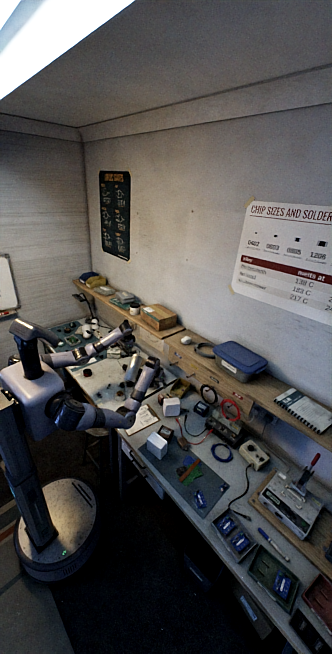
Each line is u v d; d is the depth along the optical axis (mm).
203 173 1247
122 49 734
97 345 1464
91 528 1547
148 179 1542
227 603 1479
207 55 739
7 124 1626
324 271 972
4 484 1987
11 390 1019
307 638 796
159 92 1054
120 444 1579
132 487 2018
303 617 835
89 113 1441
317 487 1217
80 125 1764
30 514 1267
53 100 1244
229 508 1099
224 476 1240
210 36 646
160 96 1100
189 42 679
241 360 1209
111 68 860
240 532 1028
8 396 1020
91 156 1927
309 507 1079
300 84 841
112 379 1811
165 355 1933
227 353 1255
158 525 1802
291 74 821
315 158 895
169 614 1429
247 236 1166
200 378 1380
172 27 619
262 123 990
